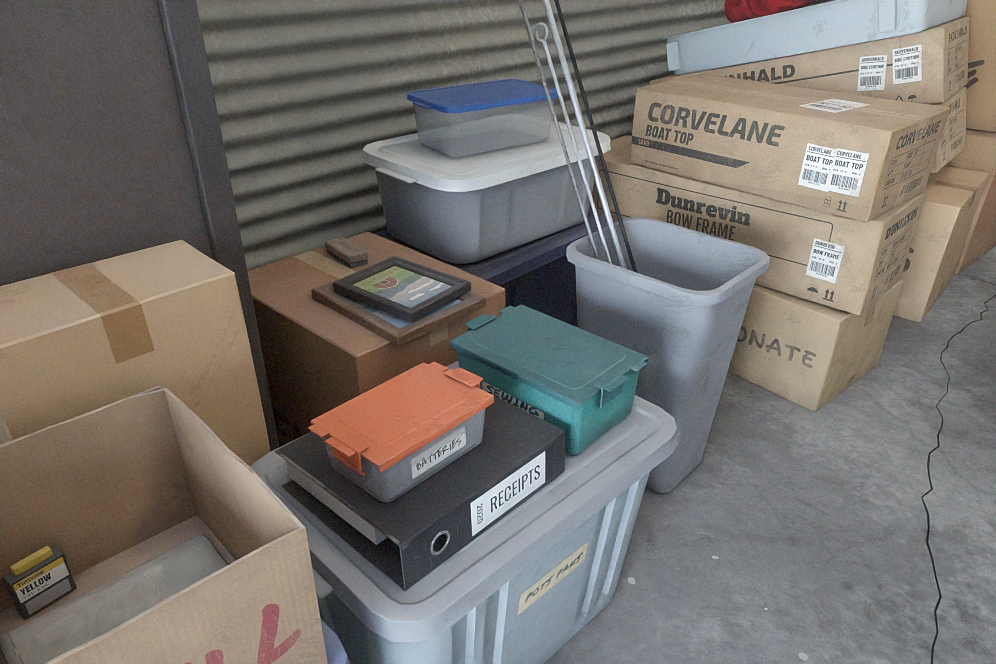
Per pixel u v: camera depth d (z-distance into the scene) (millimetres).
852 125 1669
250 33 1759
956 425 1934
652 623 1383
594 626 1376
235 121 1810
